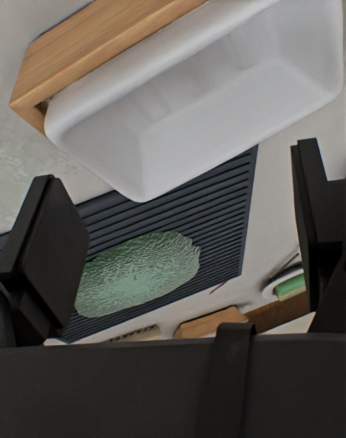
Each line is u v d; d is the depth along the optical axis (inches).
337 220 3.97
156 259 16.58
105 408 2.73
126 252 15.13
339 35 6.81
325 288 3.90
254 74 8.52
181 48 5.90
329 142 14.66
